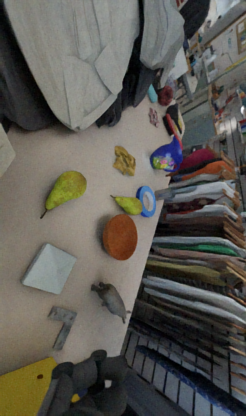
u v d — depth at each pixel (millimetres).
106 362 111
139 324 1026
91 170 369
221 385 900
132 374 594
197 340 1107
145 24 264
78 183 267
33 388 189
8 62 174
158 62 329
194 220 1277
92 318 322
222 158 1661
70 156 326
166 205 1732
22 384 192
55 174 295
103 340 337
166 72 395
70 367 104
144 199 555
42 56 185
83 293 312
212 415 849
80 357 291
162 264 1276
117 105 412
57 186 263
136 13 261
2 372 202
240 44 3727
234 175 1581
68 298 286
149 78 386
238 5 4083
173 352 812
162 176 713
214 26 4490
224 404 597
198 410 888
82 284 313
